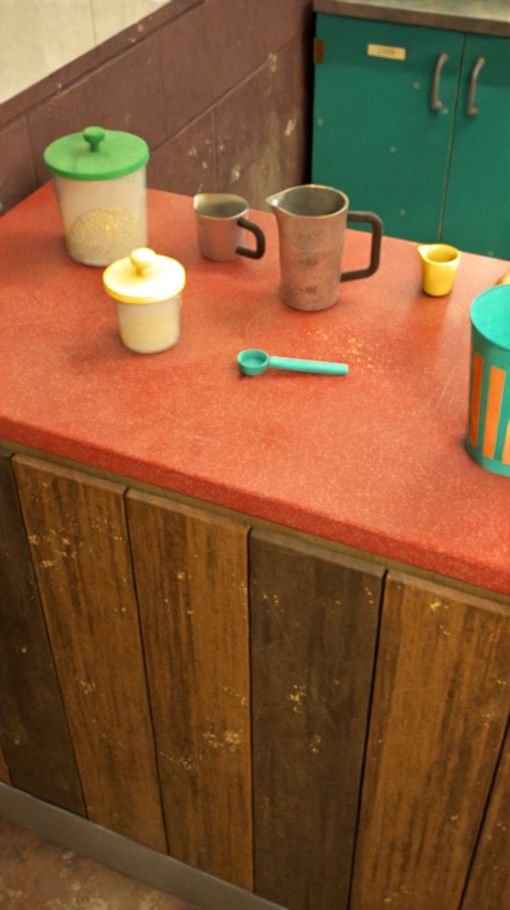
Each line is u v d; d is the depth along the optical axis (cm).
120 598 117.2
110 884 163.9
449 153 238.6
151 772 139.9
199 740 129.1
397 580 95.9
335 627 103.7
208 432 106.4
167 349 118.2
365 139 245.3
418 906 131.2
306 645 107.6
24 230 140.8
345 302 125.6
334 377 113.6
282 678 113.1
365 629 101.8
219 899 154.5
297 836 133.3
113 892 162.9
